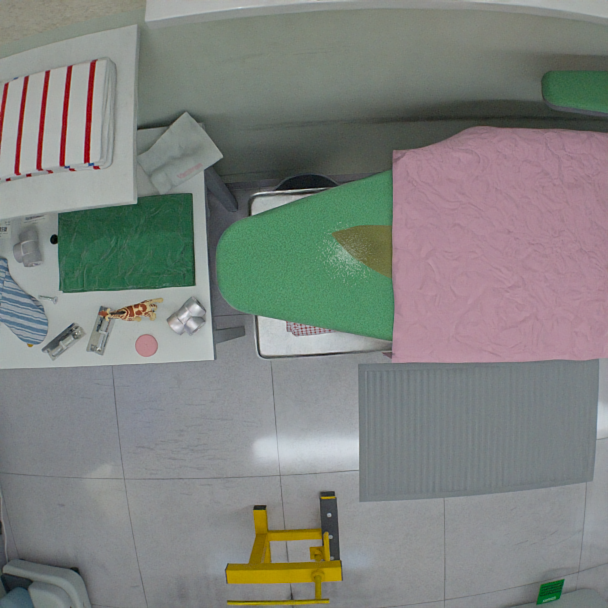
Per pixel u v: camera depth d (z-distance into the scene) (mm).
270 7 435
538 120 1305
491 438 1857
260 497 1858
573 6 431
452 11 772
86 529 1853
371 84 1067
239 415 1869
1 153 693
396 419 1859
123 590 1844
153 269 1111
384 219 968
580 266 962
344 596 1844
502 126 1357
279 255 966
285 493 1859
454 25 819
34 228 1139
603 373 1871
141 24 744
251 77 994
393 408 1863
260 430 1867
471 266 961
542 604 1761
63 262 1117
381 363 1872
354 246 965
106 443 1866
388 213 968
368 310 962
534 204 966
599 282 960
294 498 1858
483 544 1850
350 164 1681
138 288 1125
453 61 963
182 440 1866
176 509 1857
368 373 1864
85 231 1113
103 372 1875
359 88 1085
